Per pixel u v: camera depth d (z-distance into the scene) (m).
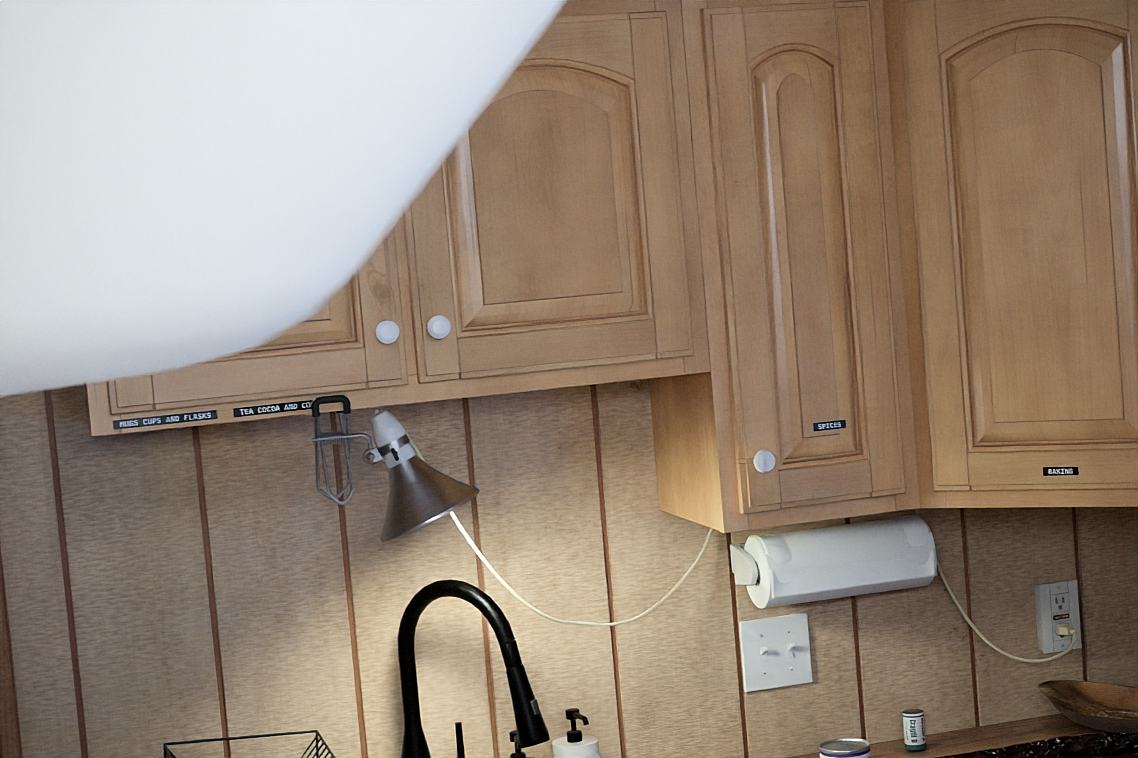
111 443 2.864
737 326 2.770
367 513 2.969
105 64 0.228
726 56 2.749
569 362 2.712
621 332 2.725
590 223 2.707
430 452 2.991
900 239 2.854
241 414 2.606
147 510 2.882
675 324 2.745
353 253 0.302
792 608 3.160
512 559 3.032
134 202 0.245
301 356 2.608
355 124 0.266
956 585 3.236
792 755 3.170
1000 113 2.744
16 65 0.222
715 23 2.743
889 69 2.836
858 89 2.804
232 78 0.241
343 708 2.972
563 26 2.685
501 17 0.282
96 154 0.236
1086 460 2.732
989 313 2.780
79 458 2.853
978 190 2.770
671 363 2.767
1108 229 2.687
